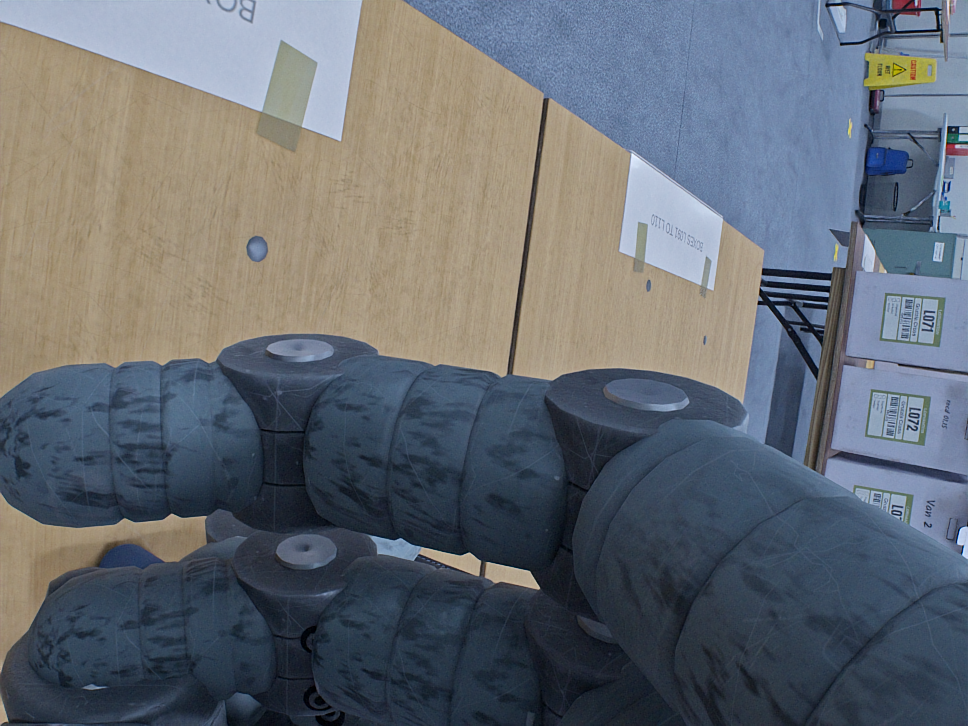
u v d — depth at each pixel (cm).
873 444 192.9
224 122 31.6
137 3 27.2
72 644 6.3
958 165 620.5
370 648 6.7
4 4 23.1
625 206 66.3
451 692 6.5
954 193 622.8
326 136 36.6
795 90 391.8
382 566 7.4
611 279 66.1
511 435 5.7
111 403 6.0
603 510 5.0
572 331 61.3
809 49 411.2
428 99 42.5
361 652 6.7
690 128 265.0
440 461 5.8
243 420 6.3
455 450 5.8
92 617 6.5
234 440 6.2
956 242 589.5
